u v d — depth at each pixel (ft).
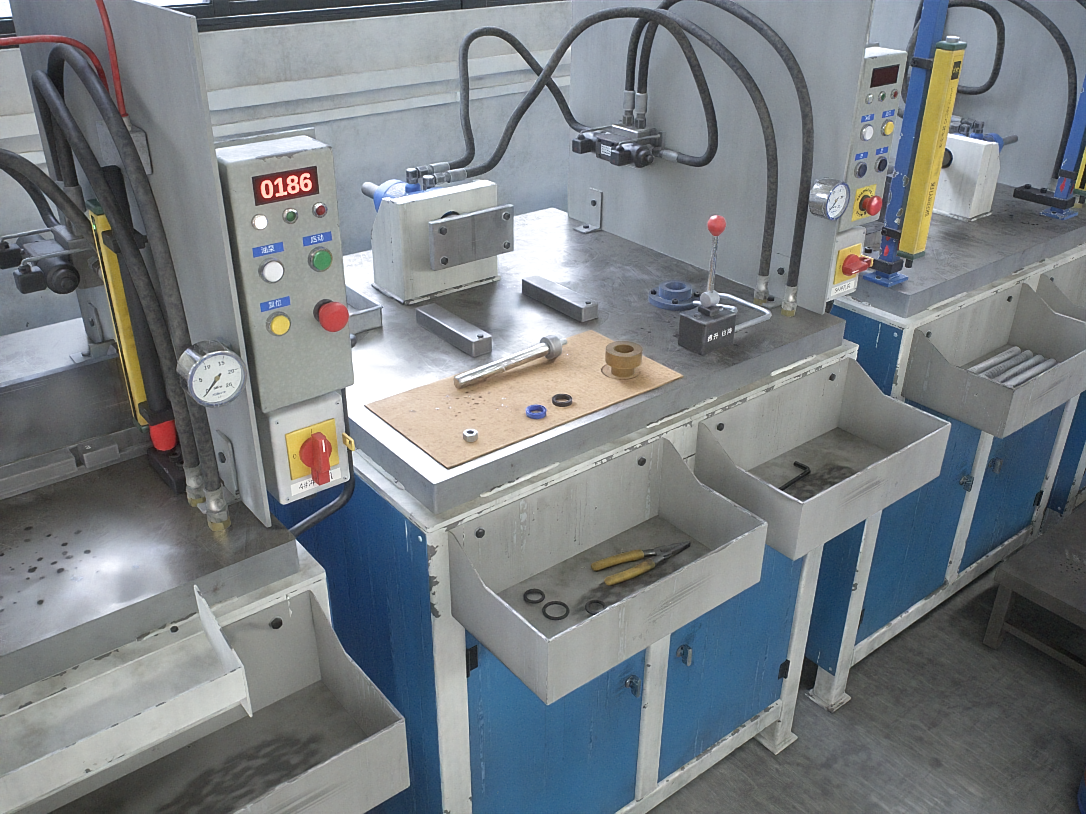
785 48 5.491
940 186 7.793
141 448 4.537
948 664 8.388
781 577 6.631
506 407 4.967
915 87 5.970
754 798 7.163
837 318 6.010
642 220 7.049
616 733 6.068
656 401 5.128
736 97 6.070
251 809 3.317
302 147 3.585
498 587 4.788
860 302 6.637
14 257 4.730
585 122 7.221
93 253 4.680
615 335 5.765
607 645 4.286
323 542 5.453
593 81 7.027
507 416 4.886
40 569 3.816
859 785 7.273
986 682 8.206
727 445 5.564
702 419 5.331
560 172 11.485
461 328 5.595
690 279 6.559
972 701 8.017
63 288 4.475
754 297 6.190
